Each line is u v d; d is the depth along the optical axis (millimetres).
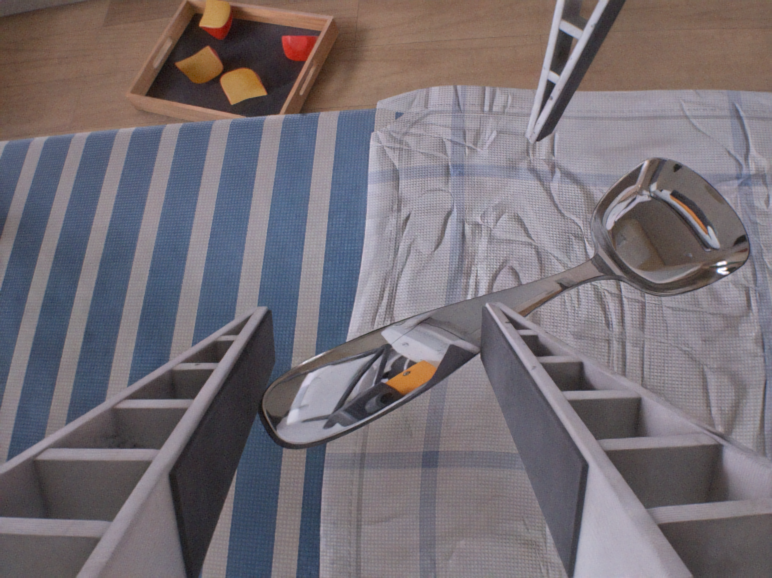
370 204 295
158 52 1548
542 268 269
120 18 1700
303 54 1475
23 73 1693
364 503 245
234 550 248
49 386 290
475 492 240
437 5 1507
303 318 280
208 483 88
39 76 1674
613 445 78
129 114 1551
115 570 57
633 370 247
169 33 1564
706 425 82
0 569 61
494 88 307
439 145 301
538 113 199
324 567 239
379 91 1436
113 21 1701
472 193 288
